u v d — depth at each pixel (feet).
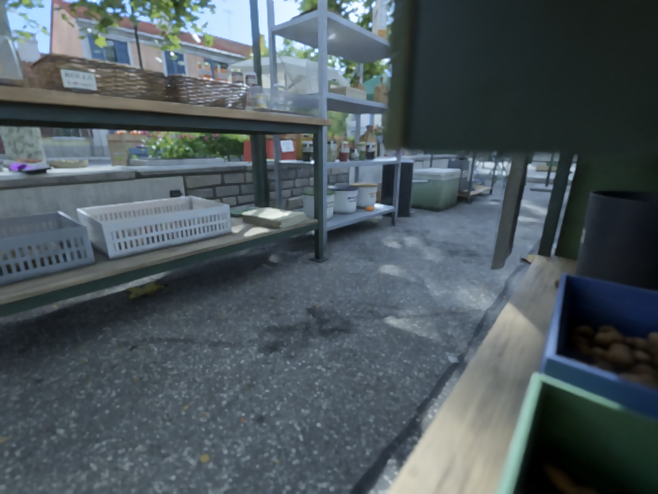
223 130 6.031
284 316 4.147
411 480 1.233
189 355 3.358
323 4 5.326
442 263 6.086
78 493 2.011
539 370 1.779
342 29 6.047
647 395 1.136
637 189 3.235
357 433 2.464
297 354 3.394
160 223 4.048
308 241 7.402
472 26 0.585
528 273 3.282
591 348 1.930
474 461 1.309
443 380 3.030
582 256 2.888
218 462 2.226
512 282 5.256
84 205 6.513
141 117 3.342
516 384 1.739
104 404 2.710
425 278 5.385
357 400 2.786
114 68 3.050
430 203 11.052
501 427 1.470
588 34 0.487
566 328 2.249
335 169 12.506
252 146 6.650
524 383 1.747
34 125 4.022
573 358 1.704
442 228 8.699
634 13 0.451
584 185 3.507
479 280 5.324
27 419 2.548
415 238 7.727
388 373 3.122
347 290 4.911
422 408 2.703
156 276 5.359
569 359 1.711
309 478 2.125
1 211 5.594
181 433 2.447
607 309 2.077
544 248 3.791
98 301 4.487
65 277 3.232
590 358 1.774
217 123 4.005
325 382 2.995
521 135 0.576
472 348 3.521
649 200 2.888
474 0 0.573
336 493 2.034
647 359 1.684
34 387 2.886
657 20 0.438
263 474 2.148
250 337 3.686
